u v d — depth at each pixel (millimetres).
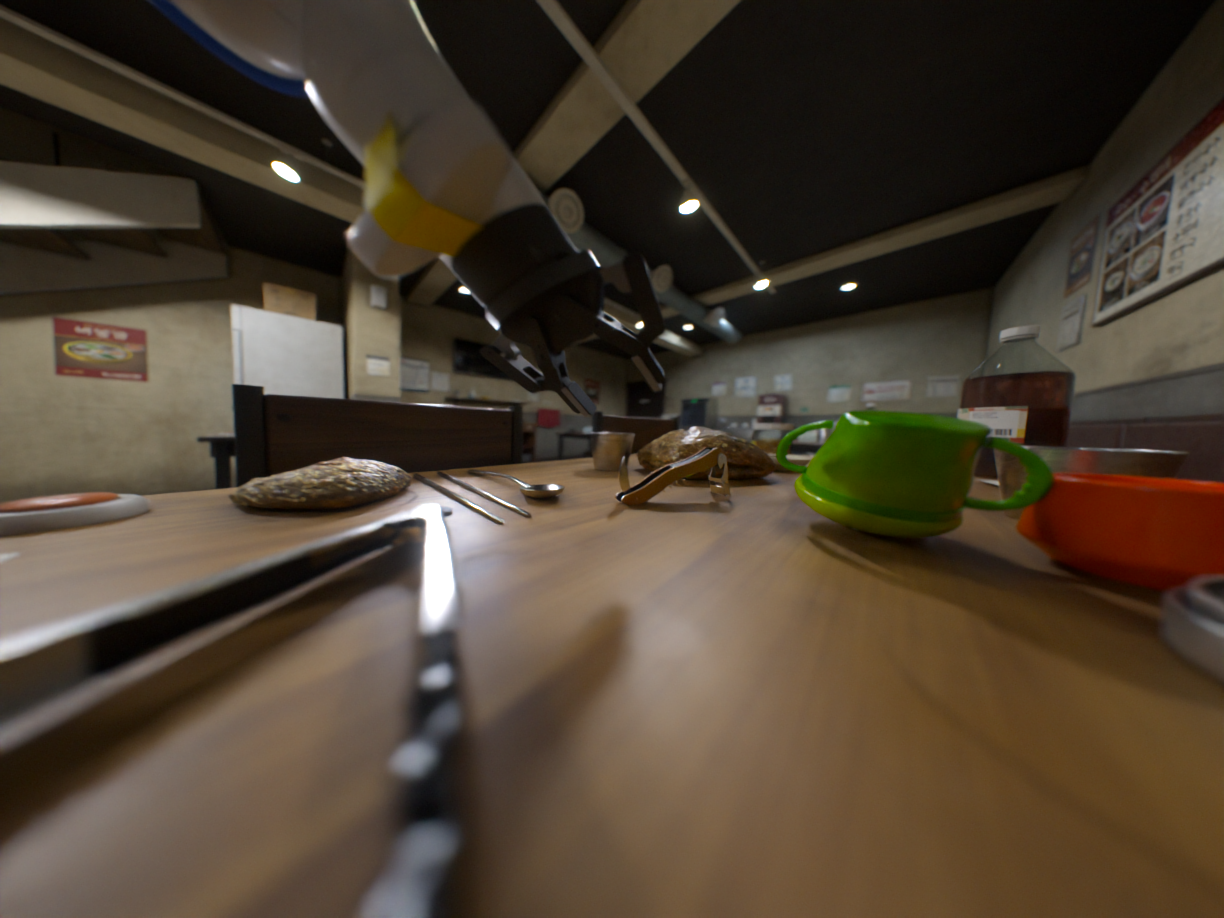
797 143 1479
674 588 120
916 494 159
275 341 2221
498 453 538
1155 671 82
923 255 2392
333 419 364
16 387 1876
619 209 1949
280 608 102
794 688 74
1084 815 50
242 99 1324
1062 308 1677
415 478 350
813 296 3155
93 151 2001
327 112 133
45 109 1383
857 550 162
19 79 1095
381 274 143
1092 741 63
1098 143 1451
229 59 146
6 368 1851
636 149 1527
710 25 1010
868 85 1226
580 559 144
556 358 214
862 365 3570
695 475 365
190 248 2275
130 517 194
